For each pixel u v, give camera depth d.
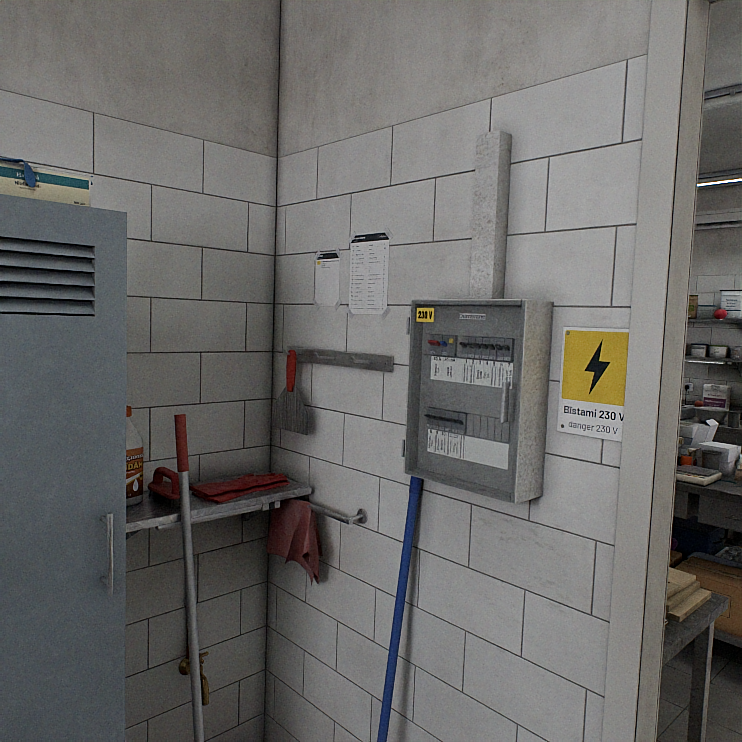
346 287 1.710
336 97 1.724
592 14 1.184
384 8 1.581
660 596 1.190
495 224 1.299
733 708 2.682
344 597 1.755
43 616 1.143
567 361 1.233
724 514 2.826
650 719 1.206
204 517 1.595
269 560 2.022
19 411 1.088
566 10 1.222
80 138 1.531
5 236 1.052
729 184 5.221
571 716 1.253
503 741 1.375
